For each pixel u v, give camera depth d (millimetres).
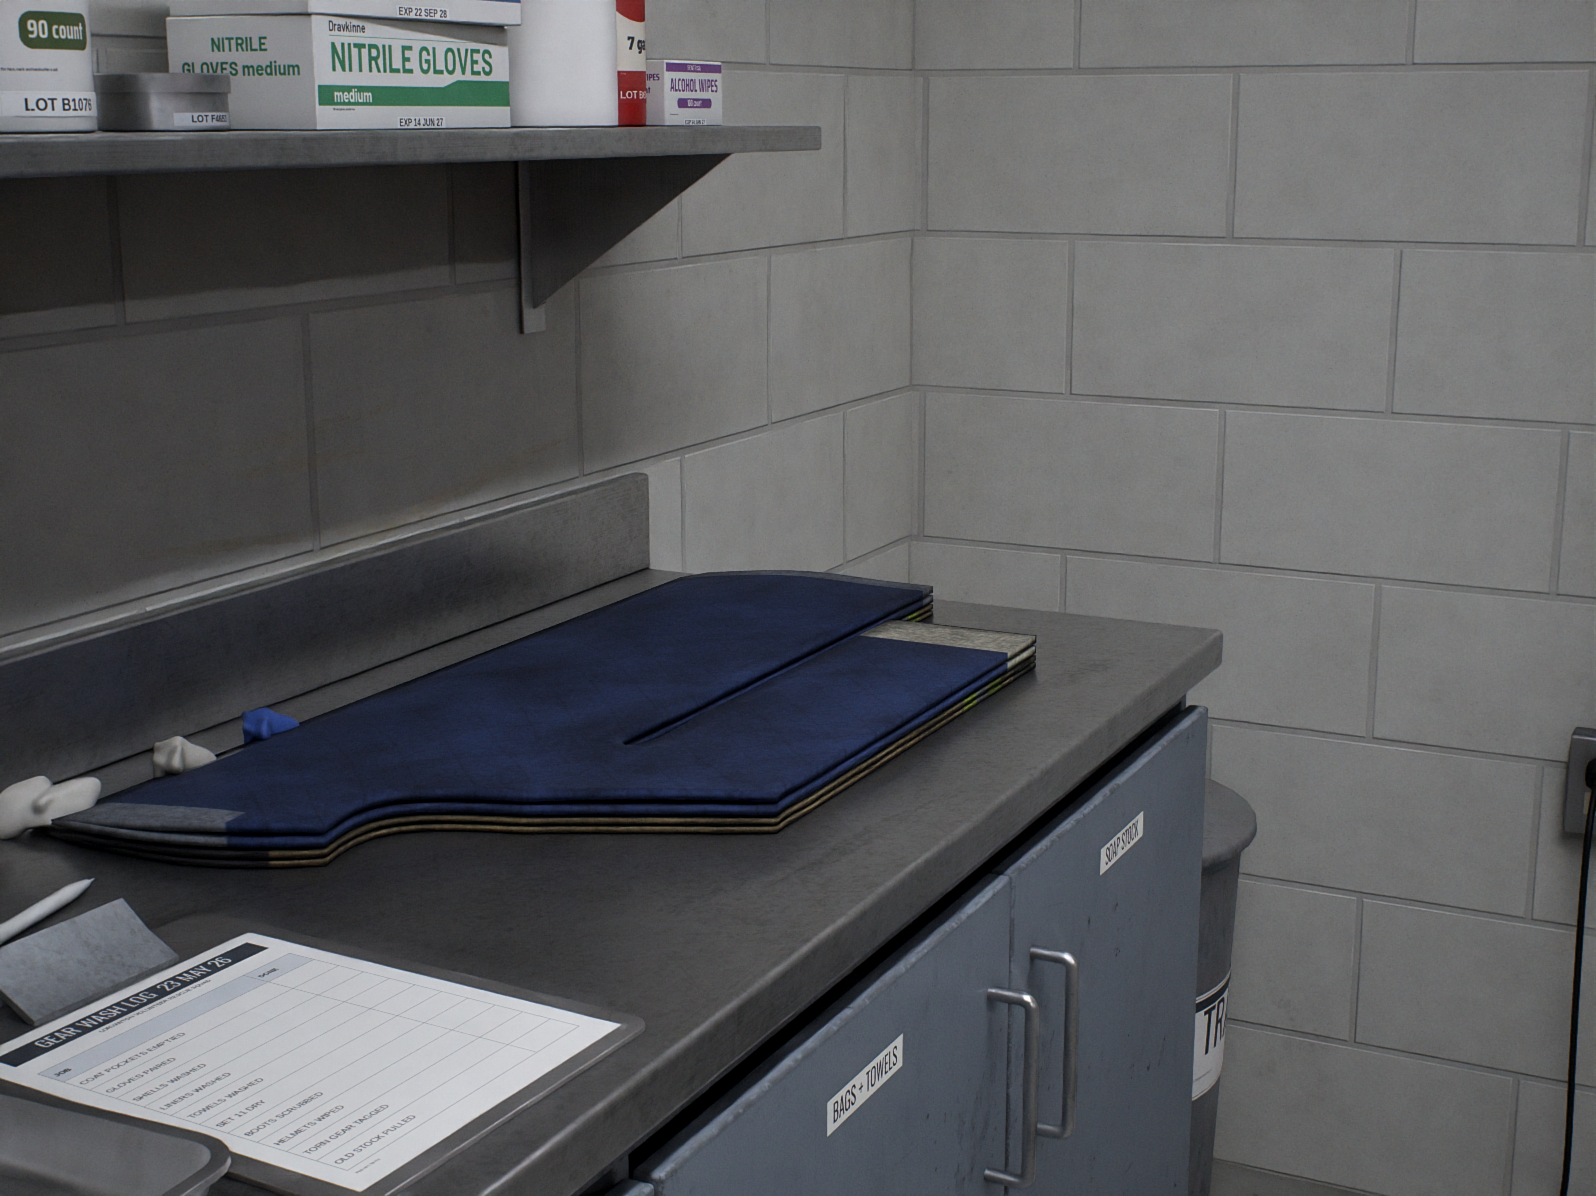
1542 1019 2614
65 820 1377
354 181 1760
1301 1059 2767
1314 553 2628
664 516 2272
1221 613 2697
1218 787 2509
